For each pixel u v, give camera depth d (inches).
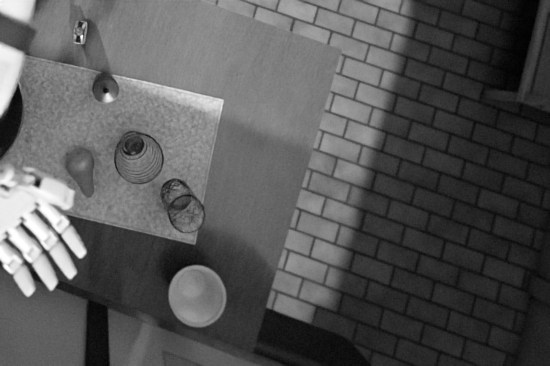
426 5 59.74
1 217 10.98
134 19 30.38
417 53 58.98
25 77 29.79
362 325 55.02
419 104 58.19
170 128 29.36
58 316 31.09
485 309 55.20
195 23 30.34
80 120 29.44
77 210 28.77
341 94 58.37
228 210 28.89
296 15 59.63
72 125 29.41
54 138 29.31
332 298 55.40
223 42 30.18
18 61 7.79
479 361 54.50
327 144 57.62
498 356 54.56
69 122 29.43
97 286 28.36
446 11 59.64
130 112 29.50
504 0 59.79
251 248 28.60
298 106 29.66
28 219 12.46
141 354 30.13
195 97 29.60
